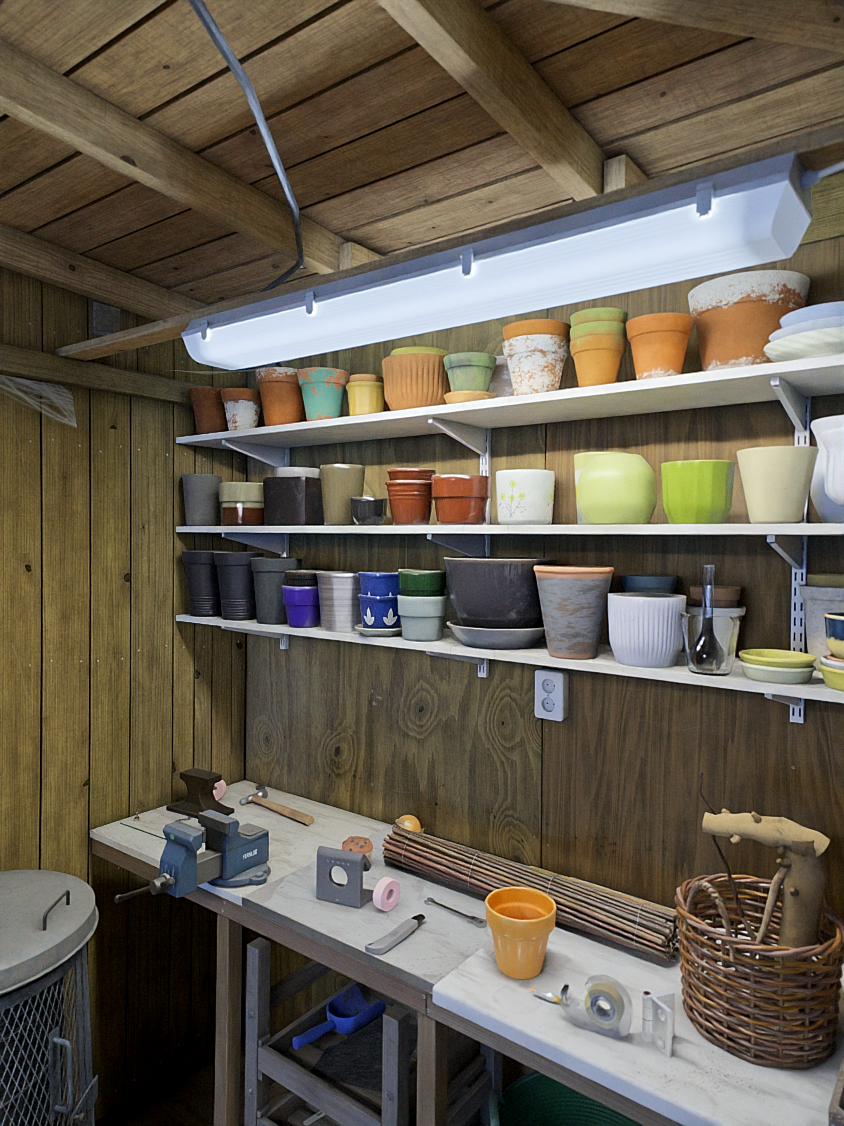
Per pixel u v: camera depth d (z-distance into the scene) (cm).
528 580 171.7
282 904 179.7
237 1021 191.1
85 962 178.4
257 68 132.1
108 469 228.0
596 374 157.1
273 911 176.8
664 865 179.8
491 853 209.1
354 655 239.4
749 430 167.1
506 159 156.1
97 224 195.4
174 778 249.0
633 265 110.2
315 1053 189.0
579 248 113.2
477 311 132.0
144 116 149.1
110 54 131.3
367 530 195.4
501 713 206.6
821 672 136.0
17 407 207.0
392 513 191.0
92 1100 174.0
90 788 225.8
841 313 129.7
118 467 230.5
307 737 252.7
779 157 98.5
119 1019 235.6
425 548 221.7
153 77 136.5
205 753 258.4
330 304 144.2
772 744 165.0
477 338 209.9
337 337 149.9
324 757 248.0
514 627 174.3
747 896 149.9
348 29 121.7
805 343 131.0
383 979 157.5
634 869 184.3
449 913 176.0
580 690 192.2
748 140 145.9
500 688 206.7
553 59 126.5
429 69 129.9
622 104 137.2
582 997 144.0
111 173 169.9
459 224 184.3
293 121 146.5
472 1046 189.2
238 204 168.3
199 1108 243.4
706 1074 124.5
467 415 184.4
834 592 146.2
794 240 106.3
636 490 153.3
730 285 147.3
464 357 176.2
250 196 171.0
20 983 155.2
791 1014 125.4
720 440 170.8
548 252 116.2
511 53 122.4
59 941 162.9
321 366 246.7
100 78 137.7
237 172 166.1
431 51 111.7
